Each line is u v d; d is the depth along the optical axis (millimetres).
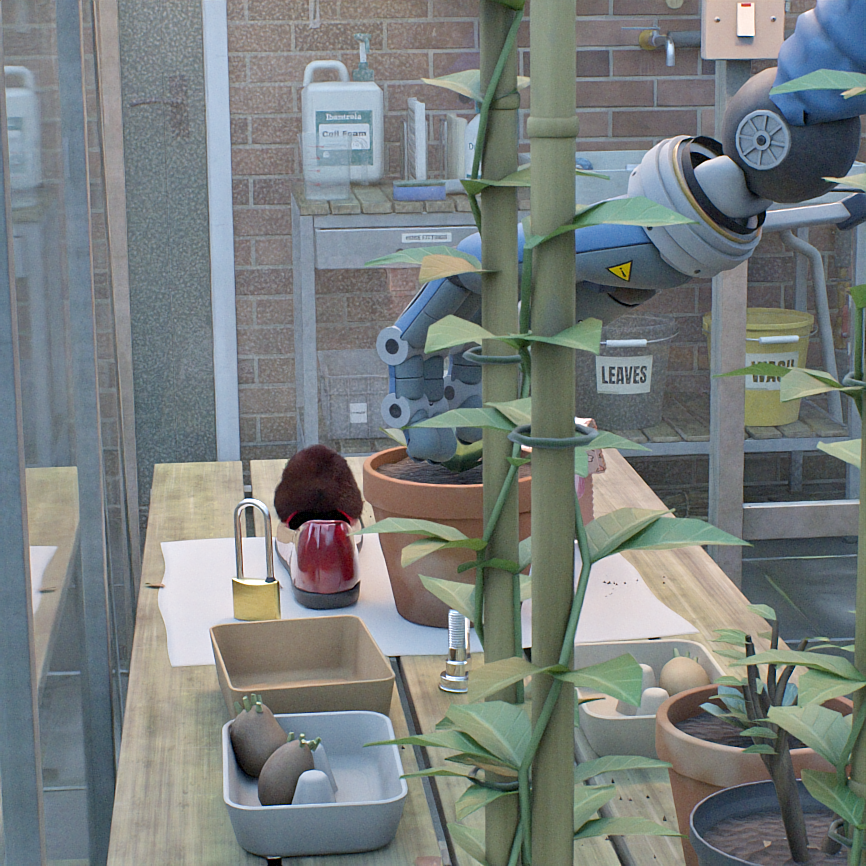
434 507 1582
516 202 511
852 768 498
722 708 1191
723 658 1554
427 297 1392
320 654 1517
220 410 5295
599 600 1702
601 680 412
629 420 4884
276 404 5318
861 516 485
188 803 1290
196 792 1307
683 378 5411
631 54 5226
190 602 1710
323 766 1286
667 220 410
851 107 1202
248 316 5266
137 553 2307
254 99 5155
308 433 4728
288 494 1846
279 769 1252
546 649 432
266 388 5307
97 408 1641
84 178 1602
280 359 5296
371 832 1202
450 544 504
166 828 1252
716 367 2349
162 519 1980
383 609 1685
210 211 5200
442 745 431
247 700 1314
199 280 5235
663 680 1421
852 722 496
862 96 1193
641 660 1479
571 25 406
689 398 5254
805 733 507
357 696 1377
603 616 1659
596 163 5193
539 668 426
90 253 1616
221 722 1432
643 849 1213
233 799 1232
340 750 1341
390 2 5139
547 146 410
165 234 5203
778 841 1003
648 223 406
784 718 515
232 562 1827
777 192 1243
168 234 5213
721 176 1246
